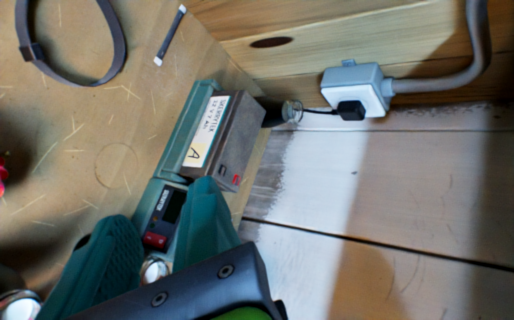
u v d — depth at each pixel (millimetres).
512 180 531
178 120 605
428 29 504
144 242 514
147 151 568
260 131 790
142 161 562
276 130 825
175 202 541
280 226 701
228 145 549
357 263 591
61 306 125
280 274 653
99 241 158
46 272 461
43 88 451
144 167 565
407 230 575
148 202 548
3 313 326
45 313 125
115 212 531
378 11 504
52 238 465
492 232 515
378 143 670
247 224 741
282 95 778
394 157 642
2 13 417
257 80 755
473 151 578
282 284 642
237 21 608
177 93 610
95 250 152
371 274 572
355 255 599
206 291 89
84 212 495
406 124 659
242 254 96
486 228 521
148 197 553
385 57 578
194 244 126
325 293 596
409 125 655
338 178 680
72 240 484
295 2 532
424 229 563
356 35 554
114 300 100
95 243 157
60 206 471
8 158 424
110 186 523
